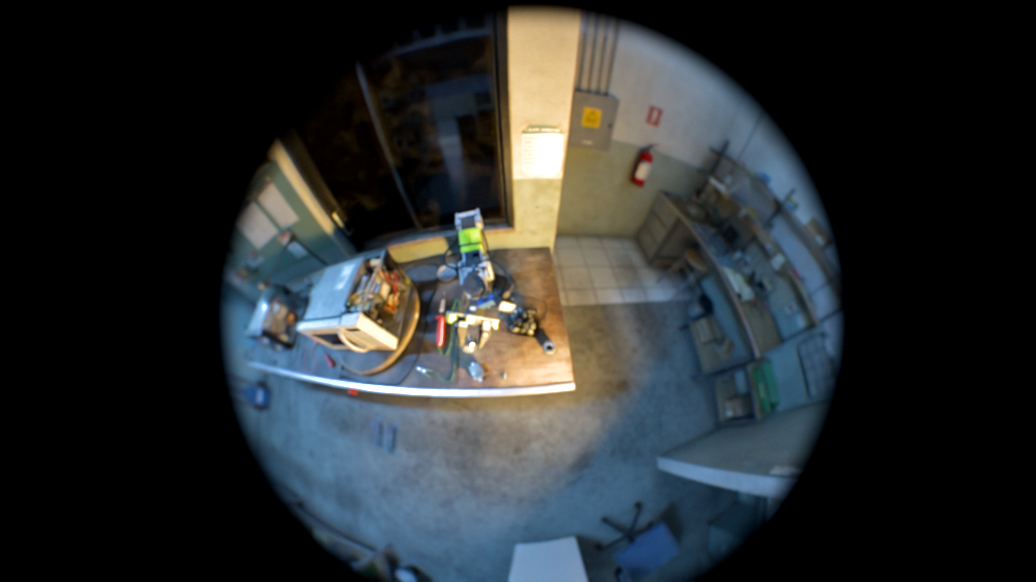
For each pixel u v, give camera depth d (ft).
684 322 6.038
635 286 6.696
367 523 2.477
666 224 5.638
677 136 3.529
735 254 3.925
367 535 2.216
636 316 6.107
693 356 5.418
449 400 4.790
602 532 3.012
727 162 3.298
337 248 2.464
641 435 4.361
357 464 3.471
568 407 4.804
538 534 3.075
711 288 5.746
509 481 3.852
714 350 4.836
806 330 1.826
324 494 2.505
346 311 1.648
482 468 3.986
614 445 4.282
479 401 4.826
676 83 1.929
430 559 2.283
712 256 3.865
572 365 5.342
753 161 2.302
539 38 0.588
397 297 2.556
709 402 4.618
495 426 4.537
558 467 4.053
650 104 2.818
